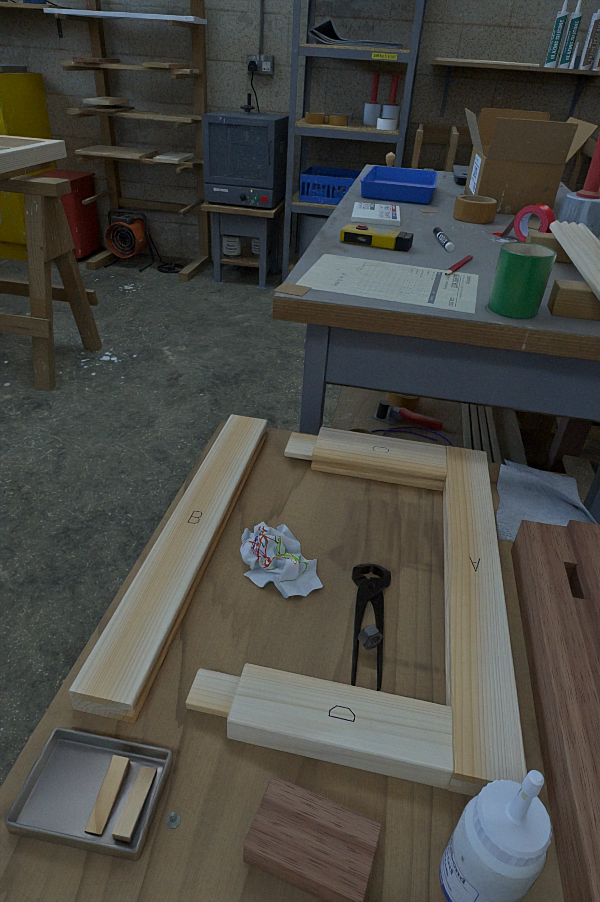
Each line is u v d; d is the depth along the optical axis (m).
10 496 1.781
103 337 2.781
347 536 0.806
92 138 3.598
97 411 2.220
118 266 3.680
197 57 3.193
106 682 0.567
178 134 3.485
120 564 1.574
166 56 3.275
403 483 0.909
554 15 2.844
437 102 3.136
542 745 0.565
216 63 3.244
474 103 3.105
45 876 0.460
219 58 3.228
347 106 3.230
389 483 0.913
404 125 2.879
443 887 0.460
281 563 0.734
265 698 0.562
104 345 2.708
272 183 3.123
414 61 2.730
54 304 3.093
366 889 0.440
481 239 1.304
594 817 0.464
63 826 0.487
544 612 0.637
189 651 0.639
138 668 0.582
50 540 1.635
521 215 1.280
